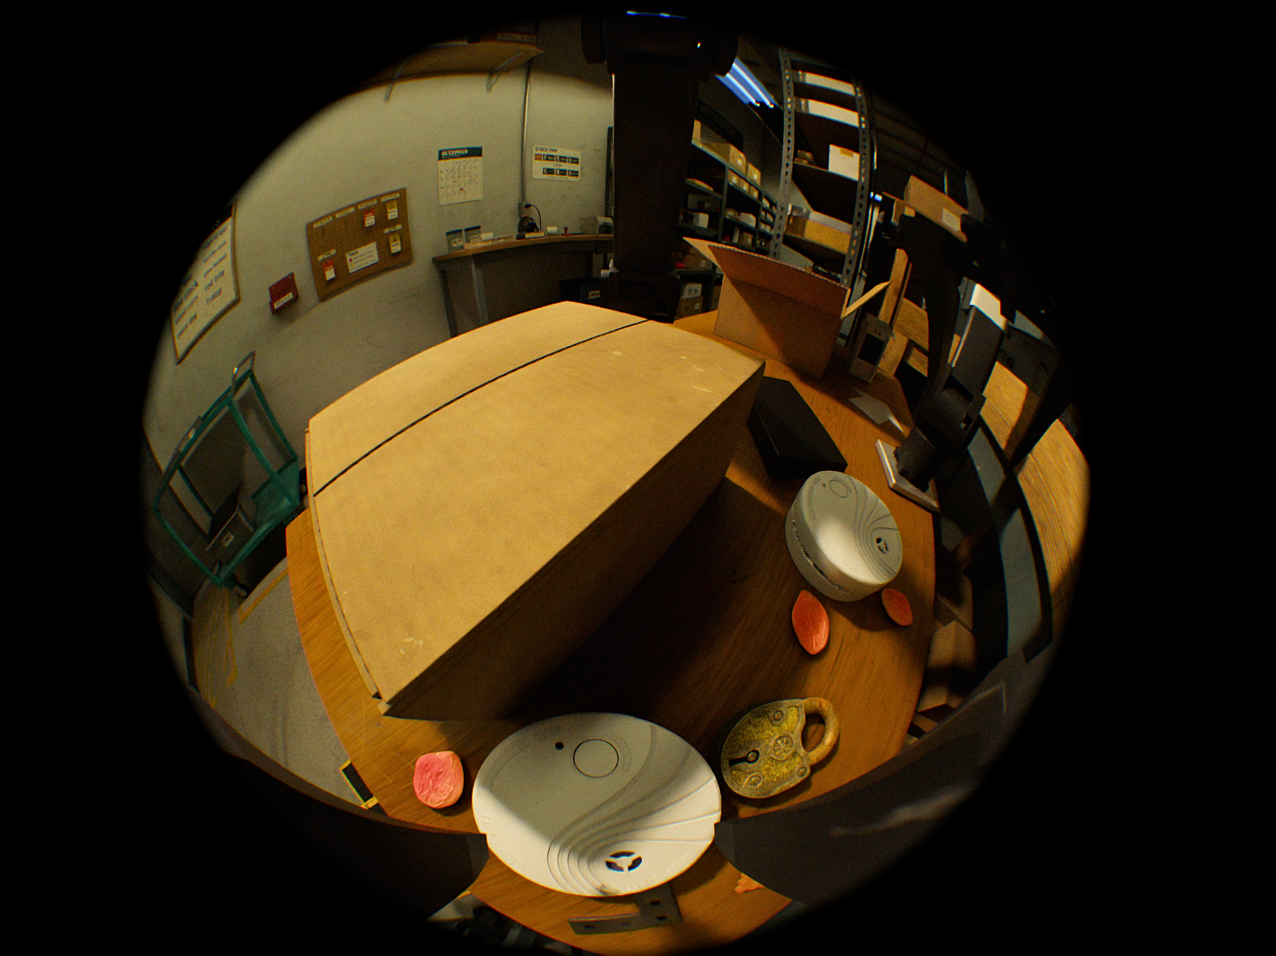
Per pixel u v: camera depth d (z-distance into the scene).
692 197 2.137
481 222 1.180
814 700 0.112
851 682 0.122
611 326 0.182
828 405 0.354
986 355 0.096
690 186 1.638
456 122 0.525
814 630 0.146
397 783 0.073
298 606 0.131
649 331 0.178
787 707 0.110
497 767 0.078
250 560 0.732
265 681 0.387
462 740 0.105
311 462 0.089
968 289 0.209
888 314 0.559
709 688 0.134
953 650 0.305
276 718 0.304
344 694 0.102
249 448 0.720
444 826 0.061
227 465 0.591
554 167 1.165
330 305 0.828
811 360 0.399
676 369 0.139
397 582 0.061
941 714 0.229
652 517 0.121
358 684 0.111
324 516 0.071
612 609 0.159
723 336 0.491
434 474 0.087
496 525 0.075
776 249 0.701
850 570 0.144
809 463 0.233
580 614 0.114
